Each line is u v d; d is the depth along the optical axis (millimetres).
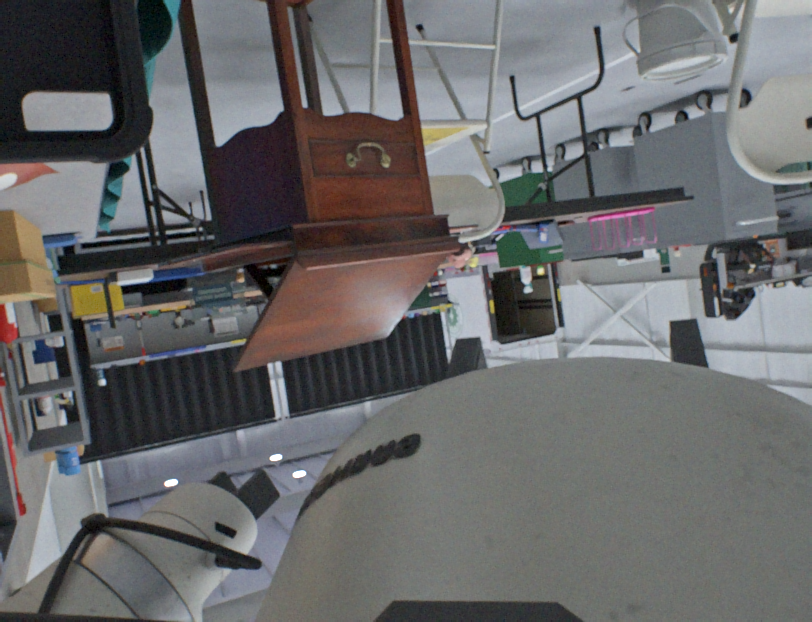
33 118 461
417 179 1573
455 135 2342
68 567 333
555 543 61
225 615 19738
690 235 4655
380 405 40687
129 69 236
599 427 72
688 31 2489
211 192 1590
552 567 59
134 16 235
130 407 7804
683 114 5028
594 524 62
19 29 226
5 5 223
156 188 2315
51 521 8544
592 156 5376
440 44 2111
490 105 2282
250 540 383
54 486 9385
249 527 380
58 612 318
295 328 1537
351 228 1430
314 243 1364
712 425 72
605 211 2860
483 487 69
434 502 70
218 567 351
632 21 2604
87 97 434
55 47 232
